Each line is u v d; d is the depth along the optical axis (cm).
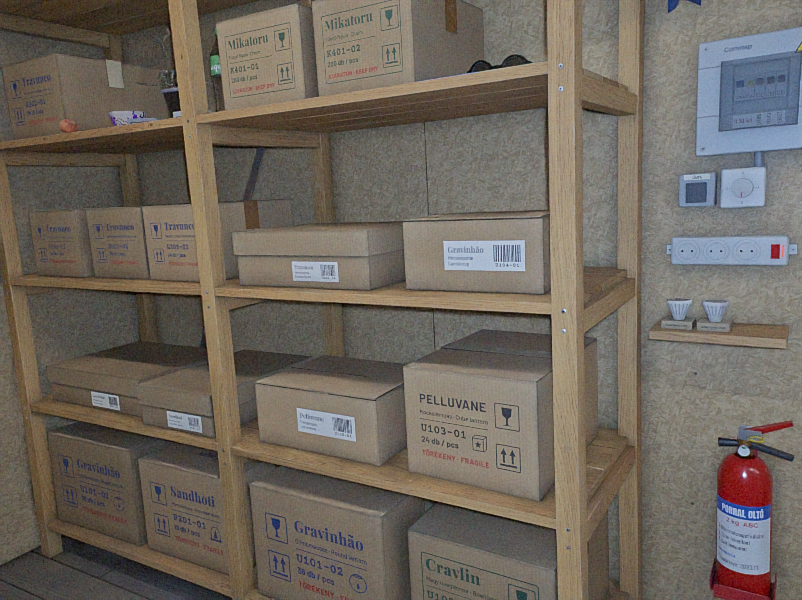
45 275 204.5
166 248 173.5
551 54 106.4
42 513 215.8
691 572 158.8
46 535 216.7
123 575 205.1
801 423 141.3
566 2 103.9
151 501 191.5
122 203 245.1
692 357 150.3
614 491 140.0
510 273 125.3
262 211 180.1
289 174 203.0
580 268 112.3
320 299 140.8
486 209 170.5
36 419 211.8
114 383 193.0
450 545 141.4
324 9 135.4
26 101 192.4
